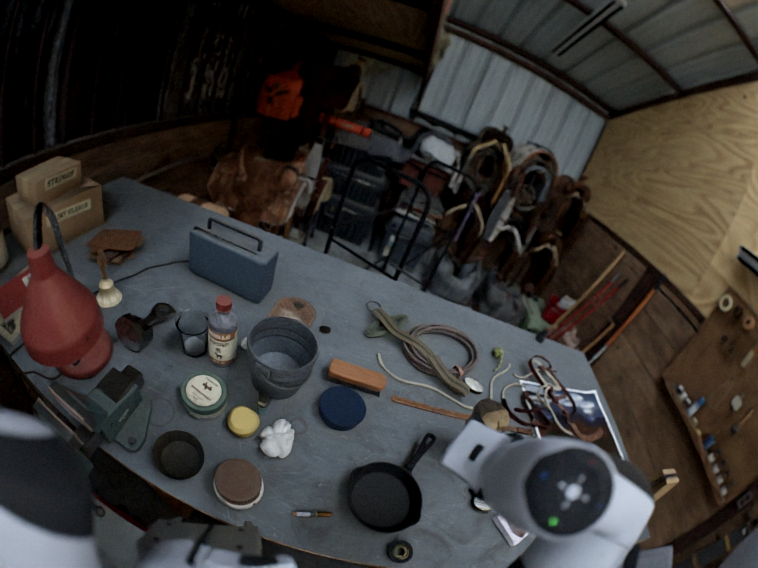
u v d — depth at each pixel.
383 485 0.538
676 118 1.694
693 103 1.431
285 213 2.038
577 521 0.125
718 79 1.061
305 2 1.486
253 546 0.189
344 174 3.129
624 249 2.313
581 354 1.266
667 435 1.190
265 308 0.863
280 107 2.152
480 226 3.255
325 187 2.773
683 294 1.483
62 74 0.597
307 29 2.344
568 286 3.084
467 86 3.168
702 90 1.275
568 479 0.147
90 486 0.088
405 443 0.648
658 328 1.658
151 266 0.801
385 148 2.962
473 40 2.810
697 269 1.389
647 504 0.130
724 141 1.115
